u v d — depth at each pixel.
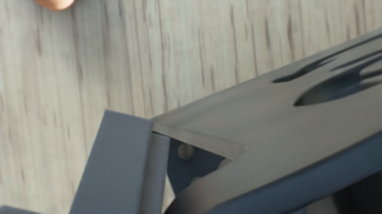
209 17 0.197
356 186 0.080
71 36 0.195
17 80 0.195
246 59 0.199
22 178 0.197
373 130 0.064
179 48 0.197
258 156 0.073
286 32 0.199
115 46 0.196
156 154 0.079
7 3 0.193
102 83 0.196
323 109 0.088
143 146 0.077
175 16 0.197
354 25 0.200
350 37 0.200
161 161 0.078
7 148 0.196
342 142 0.064
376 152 0.062
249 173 0.066
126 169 0.071
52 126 0.196
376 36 0.173
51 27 0.195
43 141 0.196
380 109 0.073
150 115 0.198
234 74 0.199
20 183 0.197
